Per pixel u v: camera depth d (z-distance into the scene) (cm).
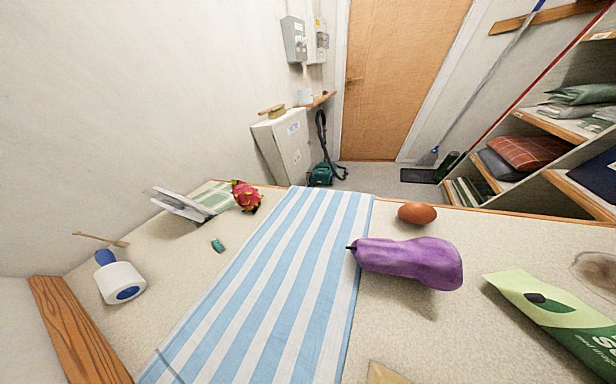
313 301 22.1
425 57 112.9
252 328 20.9
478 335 17.0
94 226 38.5
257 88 74.7
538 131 86.9
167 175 49.9
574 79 68.6
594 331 13.2
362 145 191.0
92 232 38.4
